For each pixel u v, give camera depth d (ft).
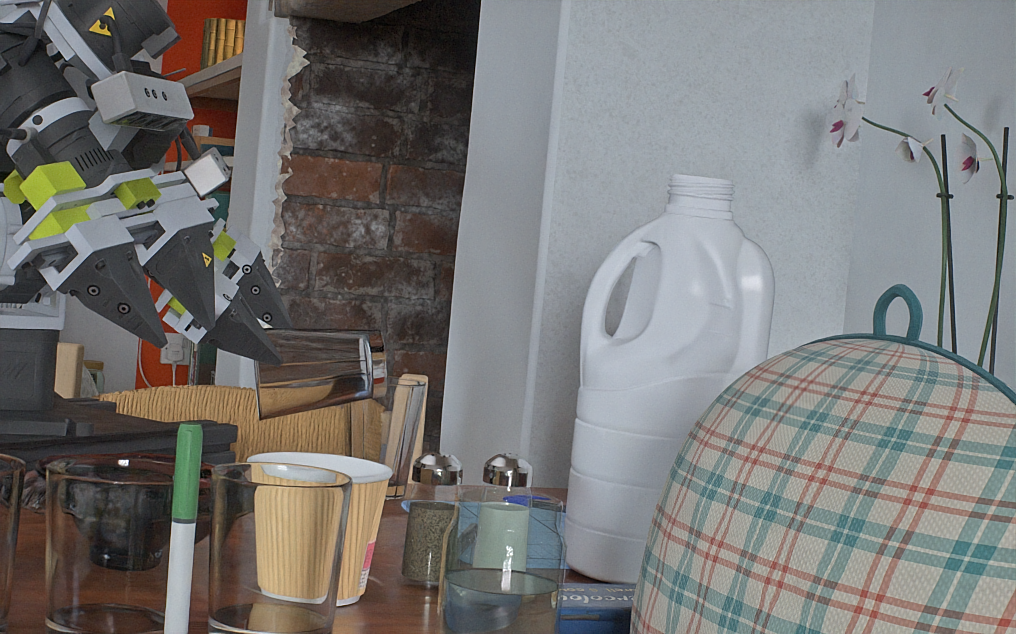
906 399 2.321
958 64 4.889
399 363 10.007
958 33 4.897
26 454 3.976
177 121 3.315
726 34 5.176
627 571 3.574
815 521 2.305
